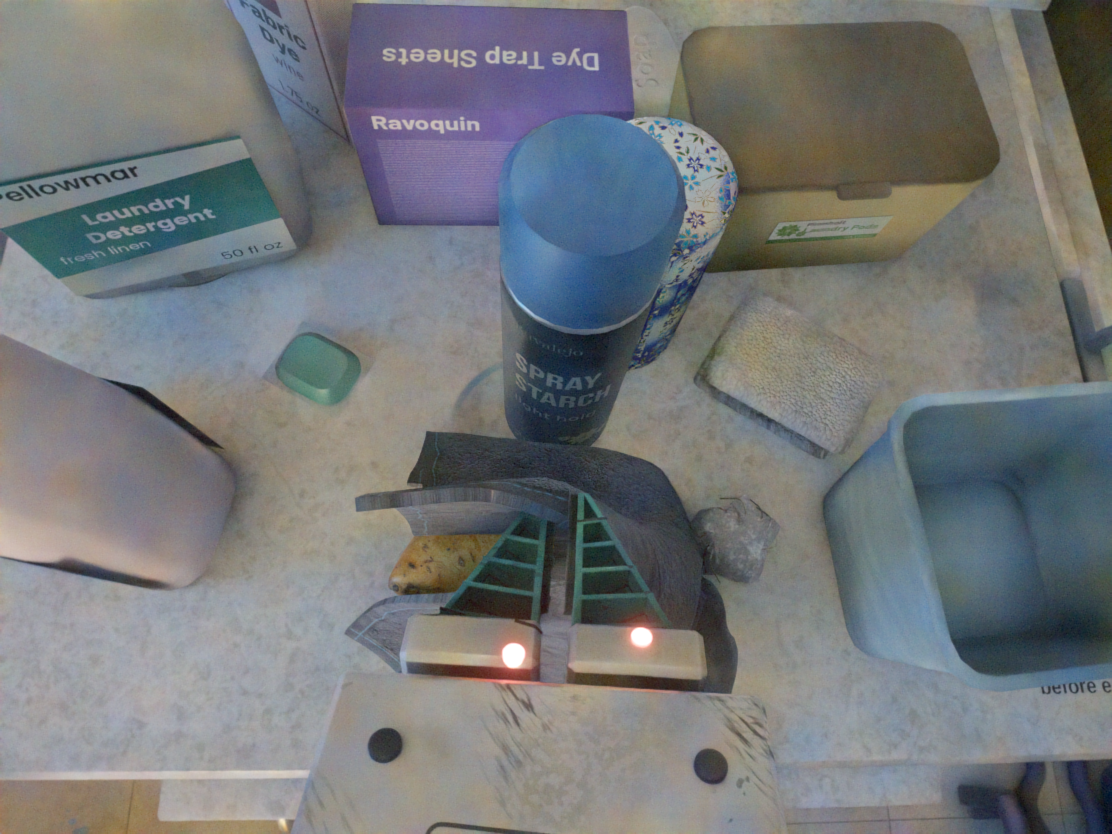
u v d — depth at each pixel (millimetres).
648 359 458
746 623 421
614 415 456
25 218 367
